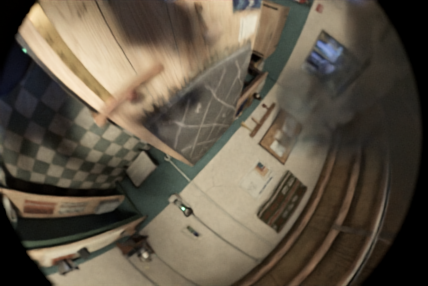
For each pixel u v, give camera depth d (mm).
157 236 1404
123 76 263
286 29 1322
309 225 1034
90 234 505
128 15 150
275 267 834
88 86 190
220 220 1510
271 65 2200
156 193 1690
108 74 222
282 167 1752
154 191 1702
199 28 330
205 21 305
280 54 1832
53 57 70
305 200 1485
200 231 1450
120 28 162
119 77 255
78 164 841
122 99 282
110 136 1115
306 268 435
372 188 383
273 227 1359
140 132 473
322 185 1290
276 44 1610
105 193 1519
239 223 1458
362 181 595
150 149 1974
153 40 255
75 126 667
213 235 1418
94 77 192
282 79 57
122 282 403
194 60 440
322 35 849
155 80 367
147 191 1701
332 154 1461
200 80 555
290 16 1065
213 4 272
